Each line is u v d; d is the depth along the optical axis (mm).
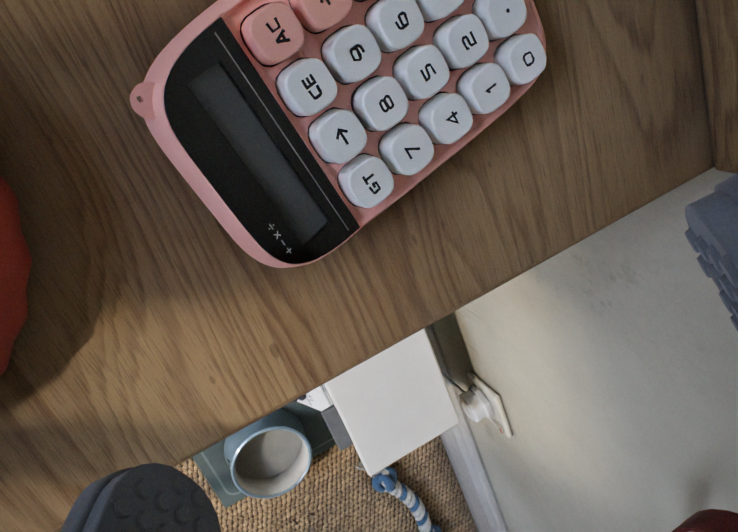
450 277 261
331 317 246
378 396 789
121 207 205
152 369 226
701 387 445
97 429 225
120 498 87
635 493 628
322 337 247
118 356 220
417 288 257
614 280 481
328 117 192
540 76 248
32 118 189
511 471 1019
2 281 174
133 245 210
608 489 687
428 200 247
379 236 243
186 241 216
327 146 193
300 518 1264
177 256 217
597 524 771
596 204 278
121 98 196
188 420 237
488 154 250
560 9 243
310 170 197
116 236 207
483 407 909
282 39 180
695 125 286
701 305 403
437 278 259
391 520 1355
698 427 472
